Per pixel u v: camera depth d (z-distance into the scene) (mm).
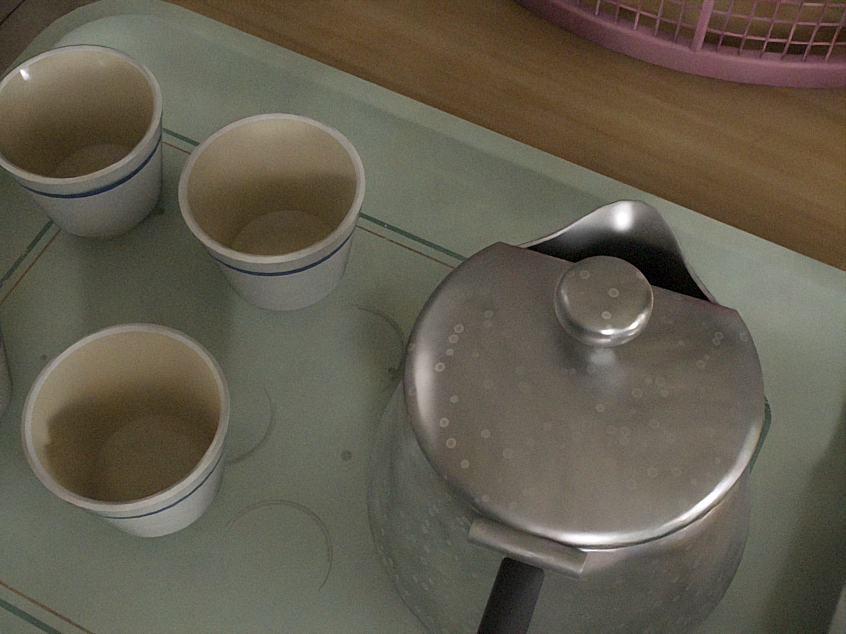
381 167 482
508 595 297
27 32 1538
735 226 471
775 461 417
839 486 409
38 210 475
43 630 391
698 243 442
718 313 316
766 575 397
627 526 288
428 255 462
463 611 336
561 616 321
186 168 415
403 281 456
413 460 317
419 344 314
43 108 455
